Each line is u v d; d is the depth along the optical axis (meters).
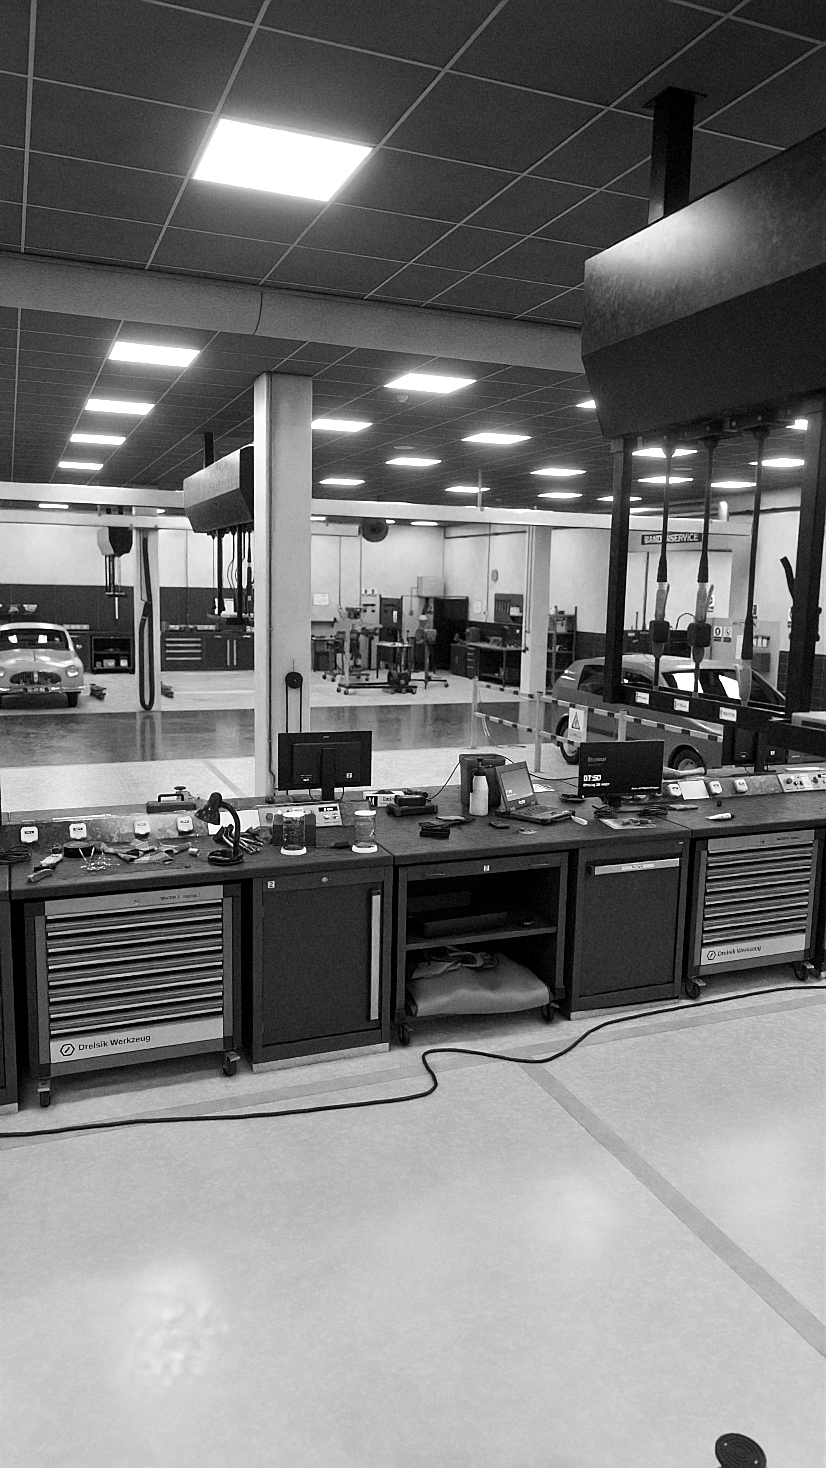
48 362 7.481
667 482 3.373
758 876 5.648
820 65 3.038
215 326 5.509
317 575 26.068
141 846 4.756
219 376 7.858
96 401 9.048
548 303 5.645
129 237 4.702
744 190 2.615
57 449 12.564
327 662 25.967
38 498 11.657
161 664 24.218
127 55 3.067
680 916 5.454
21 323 6.345
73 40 2.988
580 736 11.372
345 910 4.708
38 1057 4.266
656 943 5.433
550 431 10.264
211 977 4.511
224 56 3.061
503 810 5.608
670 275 2.914
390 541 26.692
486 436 10.652
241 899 4.748
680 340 2.918
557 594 21.729
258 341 6.685
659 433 3.319
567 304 5.656
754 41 2.914
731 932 5.621
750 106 3.304
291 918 4.611
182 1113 4.285
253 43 2.983
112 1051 4.382
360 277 5.240
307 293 5.509
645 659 11.988
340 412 9.394
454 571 26.692
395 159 3.776
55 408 9.514
